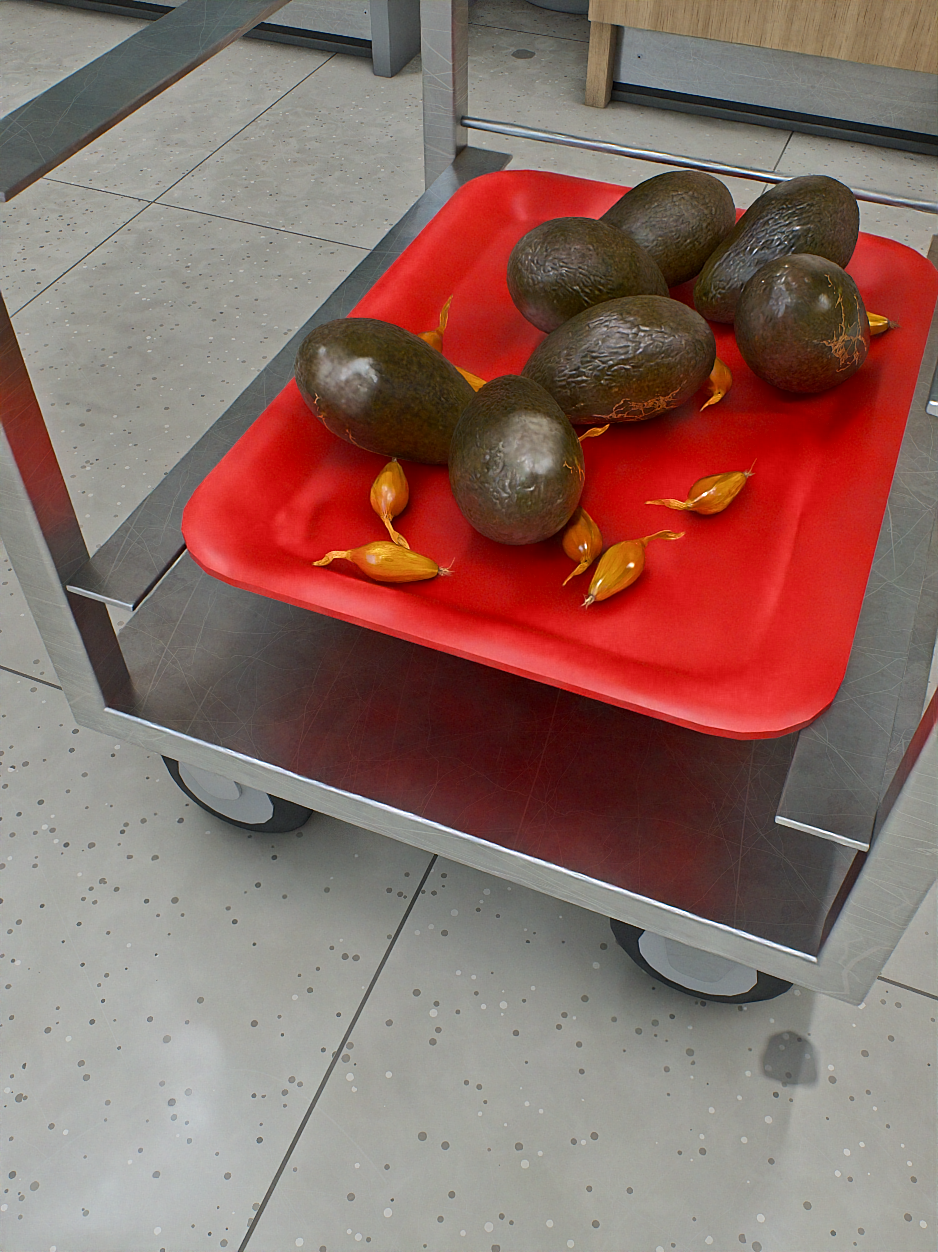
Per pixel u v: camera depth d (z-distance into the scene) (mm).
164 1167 563
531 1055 601
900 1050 604
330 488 568
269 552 521
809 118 1331
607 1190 557
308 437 582
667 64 1349
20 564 503
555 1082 592
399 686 580
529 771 545
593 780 542
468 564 532
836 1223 547
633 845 518
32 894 664
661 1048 604
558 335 572
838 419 604
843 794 435
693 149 1312
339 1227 545
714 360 578
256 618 612
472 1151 569
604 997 623
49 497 481
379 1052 602
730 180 1262
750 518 555
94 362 1023
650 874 508
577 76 1449
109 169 1273
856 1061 600
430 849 539
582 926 652
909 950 643
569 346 564
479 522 504
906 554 524
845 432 588
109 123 397
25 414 452
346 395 533
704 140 1328
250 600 621
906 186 1254
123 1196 554
